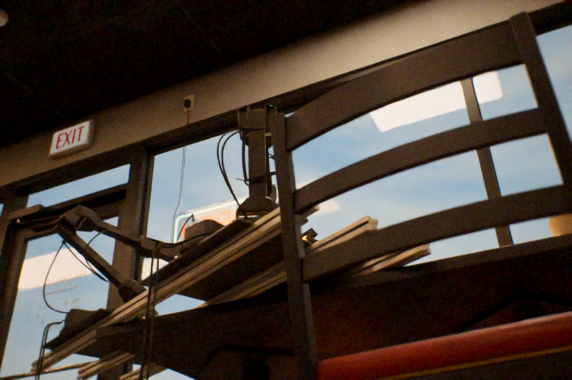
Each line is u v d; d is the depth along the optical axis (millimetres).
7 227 3915
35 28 3406
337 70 3279
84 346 1646
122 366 3032
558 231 1209
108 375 3003
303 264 832
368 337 1533
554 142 697
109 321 1506
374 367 735
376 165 797
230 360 1635
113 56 3604
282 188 883
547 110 713
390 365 725
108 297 3335
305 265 828
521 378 640
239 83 3571
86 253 1774
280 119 925
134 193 3543
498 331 677
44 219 3799
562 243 1123
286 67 3462
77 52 3571
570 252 1132
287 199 872
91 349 1767
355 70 3235
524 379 638
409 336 1533
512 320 1408
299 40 3521
